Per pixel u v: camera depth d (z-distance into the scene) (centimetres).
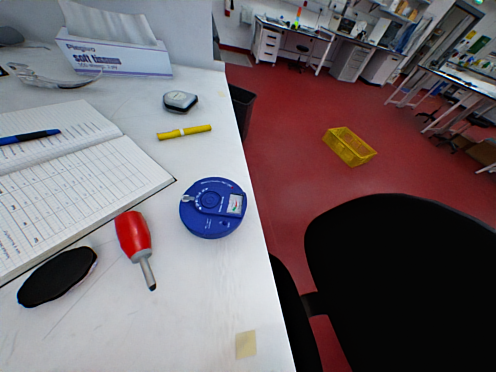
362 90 435.6
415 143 285.2
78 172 22.3
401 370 23.5
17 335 13.5
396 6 377.9
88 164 23.3
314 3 349.7
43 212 18.6
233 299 18.3
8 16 39.9
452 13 640.7
